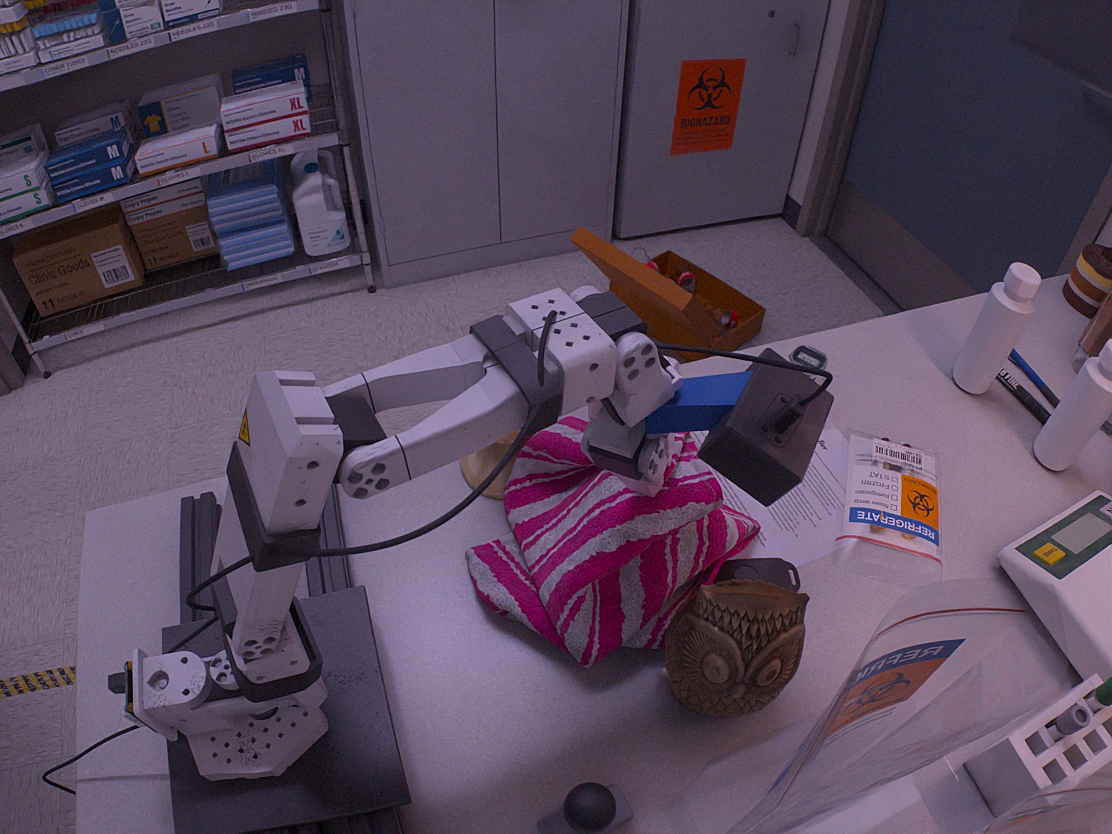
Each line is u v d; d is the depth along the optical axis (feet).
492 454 1.820
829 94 6.887
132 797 1.249
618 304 1.087
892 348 2.324
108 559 1.679
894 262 7.129
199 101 5.867
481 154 6.515
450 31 5.505
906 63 6.022
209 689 1.138
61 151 5.086
